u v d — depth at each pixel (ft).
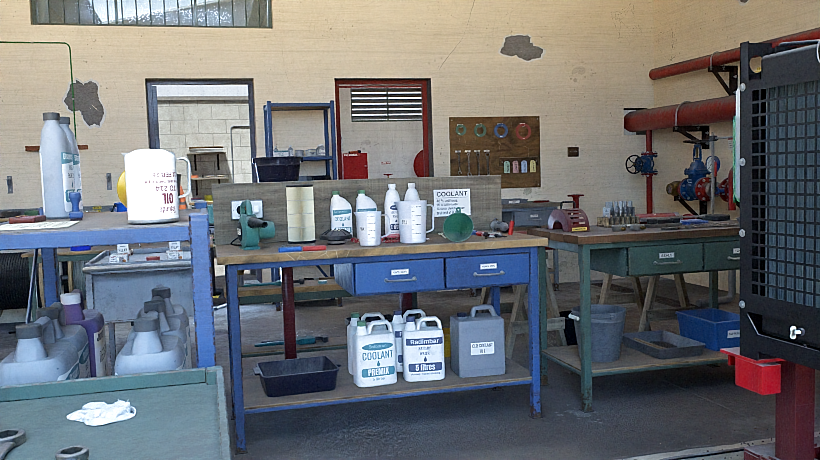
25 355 4.632
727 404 12.421
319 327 19.854
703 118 22.556
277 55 23.393
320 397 11.254
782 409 6.589
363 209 12.530
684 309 15.061
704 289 23.908
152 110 23.085
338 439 11.363
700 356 12.937
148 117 23.069
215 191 12.325
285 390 11.363
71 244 4.410
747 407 12.236
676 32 25.292
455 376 12.171
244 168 39.383
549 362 15.492
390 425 11.921
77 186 6.284
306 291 14.443
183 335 5.510
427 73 24.621
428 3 24.475
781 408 6.600
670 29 25.604
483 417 12.163
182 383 4.270
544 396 13.183
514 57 25.333
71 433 3.503
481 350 12.083
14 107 21.654
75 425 3.618
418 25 24.441
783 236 6.135
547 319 14.329
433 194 13.251
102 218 5.750
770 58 6.112
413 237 11.580
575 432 11.335
